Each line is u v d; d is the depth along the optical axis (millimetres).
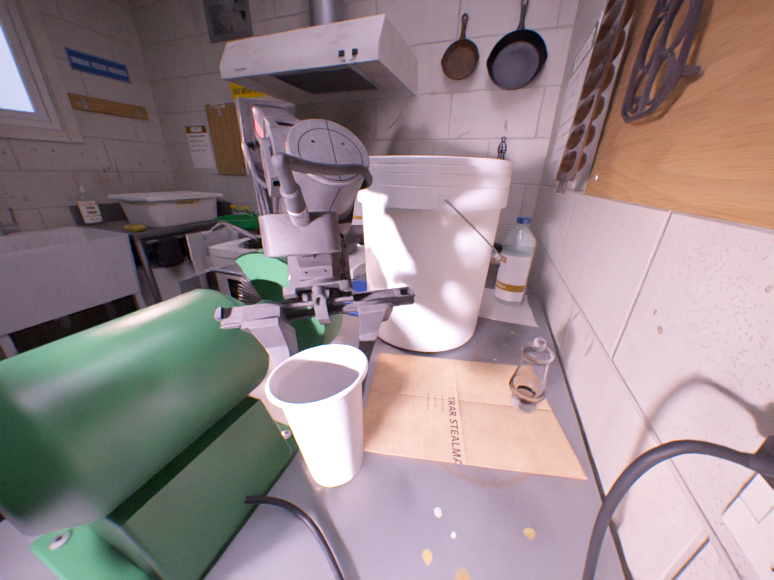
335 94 1473
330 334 379
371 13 1290
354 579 241
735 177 190
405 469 334
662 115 297
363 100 1442
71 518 169
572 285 571
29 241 1435
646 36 292
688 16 220
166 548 217
